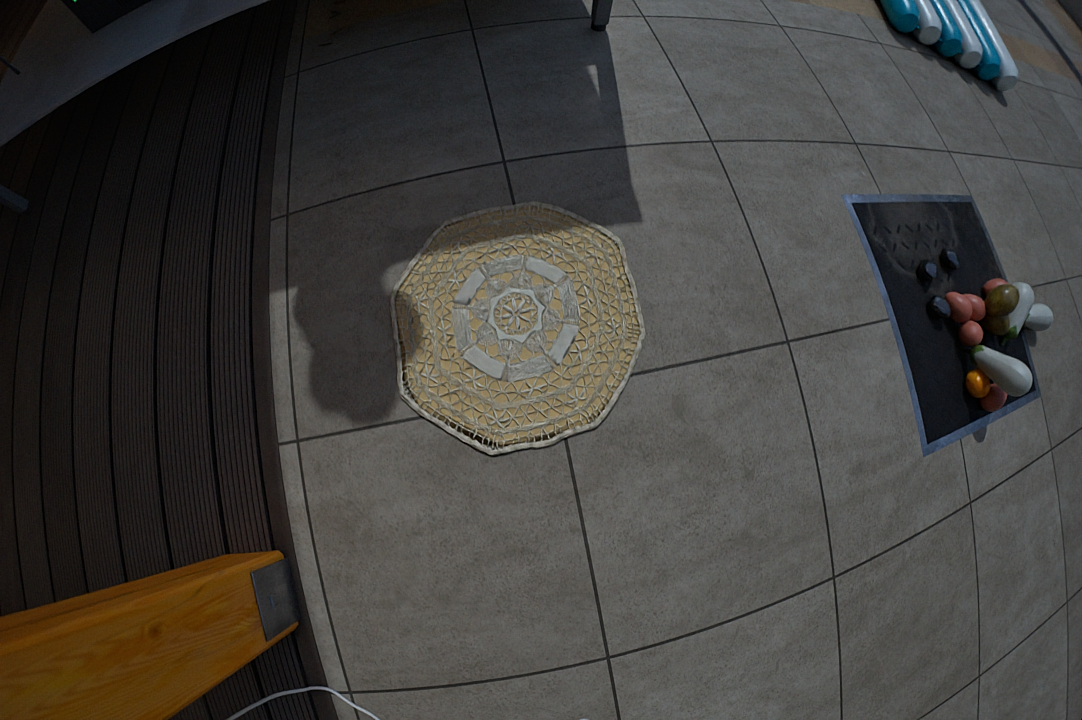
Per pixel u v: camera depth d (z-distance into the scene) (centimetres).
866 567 60.9
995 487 62.5
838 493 63.6
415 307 69.6
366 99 78.7
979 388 62.5
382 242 72.0
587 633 60.3
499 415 66.4
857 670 57.1
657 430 66.0
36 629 19.8
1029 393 66.2
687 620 60.4
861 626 58.8
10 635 17.7
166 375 68.0
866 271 71.3
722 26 84.1
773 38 84.0
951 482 63.2
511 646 60.0
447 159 75.2
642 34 82.5
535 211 72.4
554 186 73.9
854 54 84.6
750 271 70.9
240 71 83.6
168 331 69.8
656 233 72.1
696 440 65.6
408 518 63.7
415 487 64.6
